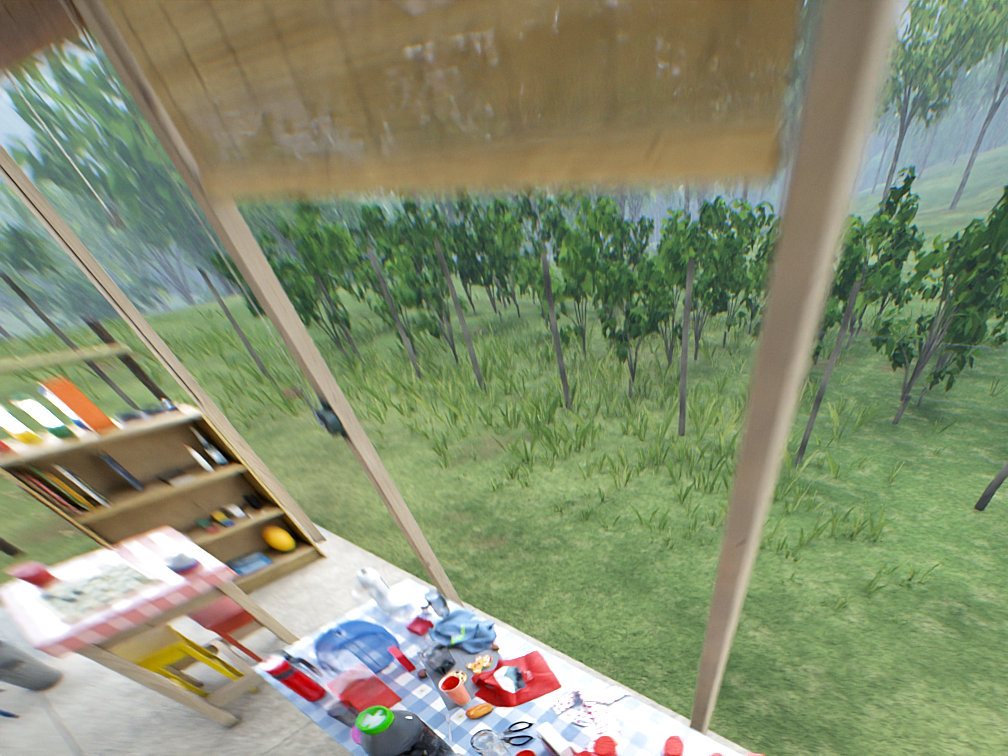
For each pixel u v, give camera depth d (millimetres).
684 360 4238
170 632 1948
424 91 678
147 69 954
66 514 2081
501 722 1224
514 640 1455
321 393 1543
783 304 601
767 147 504
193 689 2209
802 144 485
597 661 2429
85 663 2450
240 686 2100
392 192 827
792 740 2097
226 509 2693
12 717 2190
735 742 2056
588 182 634
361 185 845
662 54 508
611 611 2774
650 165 576
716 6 462
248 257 1241
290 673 1173
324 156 861
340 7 659
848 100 446
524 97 612
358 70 710
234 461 2585
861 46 419
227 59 827
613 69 541
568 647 2508
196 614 2033
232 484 2721
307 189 928
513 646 1436
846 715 2196
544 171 651
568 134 614
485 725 1218
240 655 2484
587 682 1325
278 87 810
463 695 1224
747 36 465
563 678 1337
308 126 833
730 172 540
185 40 853
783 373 664
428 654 1265
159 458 2408
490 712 1249
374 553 3207
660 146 557
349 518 3633
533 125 630
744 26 461
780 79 473
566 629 2659
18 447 1958
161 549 1864
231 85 863
